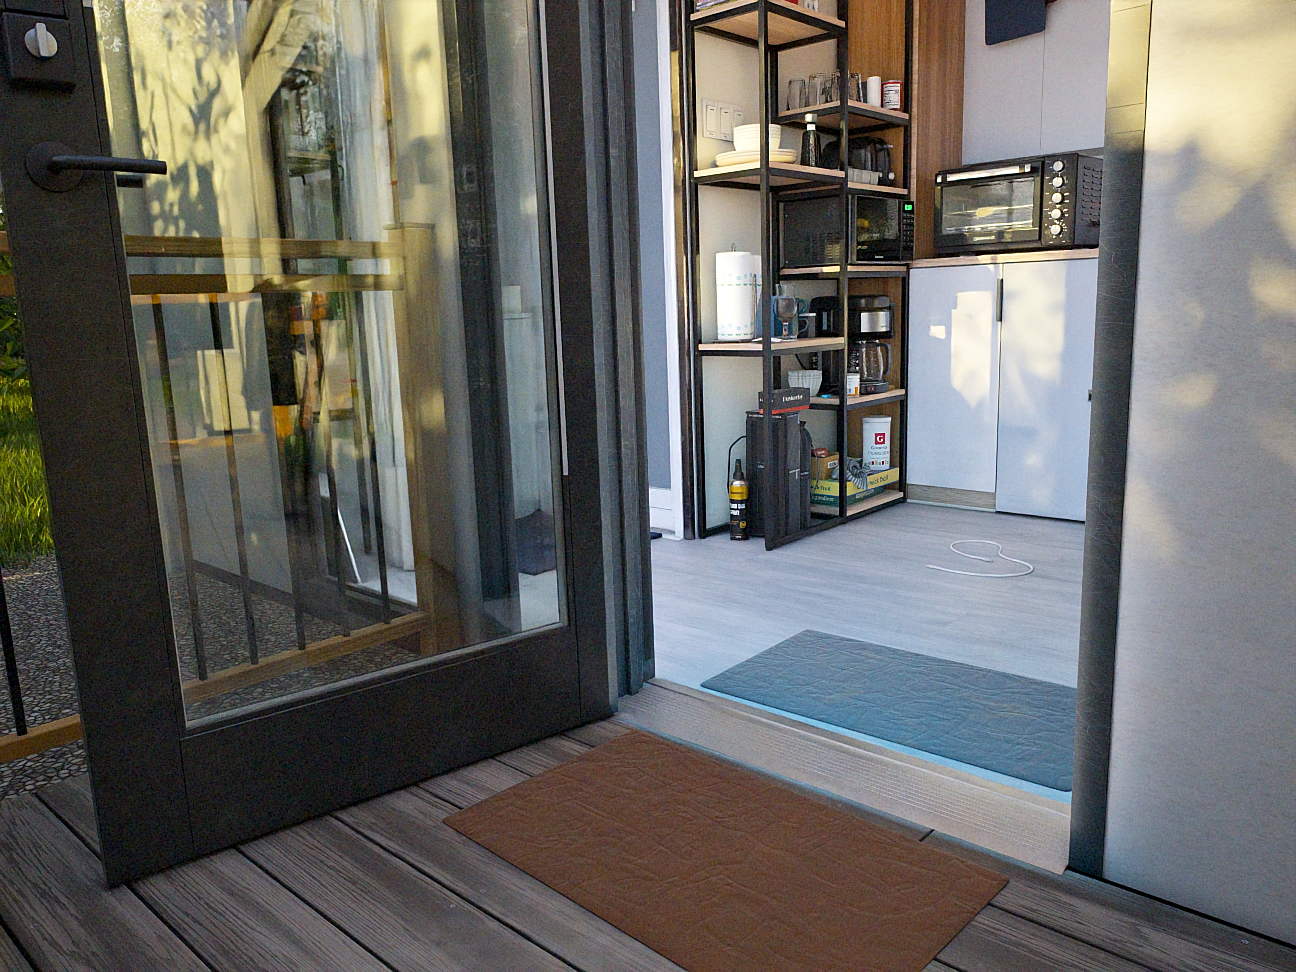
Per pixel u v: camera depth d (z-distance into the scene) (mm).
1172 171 1143
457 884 1375
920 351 3657
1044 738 1746
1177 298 1161
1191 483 1182
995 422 3504
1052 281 3292
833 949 1201
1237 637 1175
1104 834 1324
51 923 1319
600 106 1796
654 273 3266
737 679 2070
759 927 1249
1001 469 3517
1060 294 3281
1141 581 1239
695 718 1884
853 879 1345
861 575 2826
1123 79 1160
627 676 2001
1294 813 1163
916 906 1280
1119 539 1247
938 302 3578
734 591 2715
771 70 3373
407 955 1227
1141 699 1263
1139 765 1278
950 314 3554
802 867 1377
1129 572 1248
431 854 1453
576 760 1727
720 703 1953
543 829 1503
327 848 1480
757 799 1570
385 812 1580
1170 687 1236
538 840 1472
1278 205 1078
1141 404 1206
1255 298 1107
